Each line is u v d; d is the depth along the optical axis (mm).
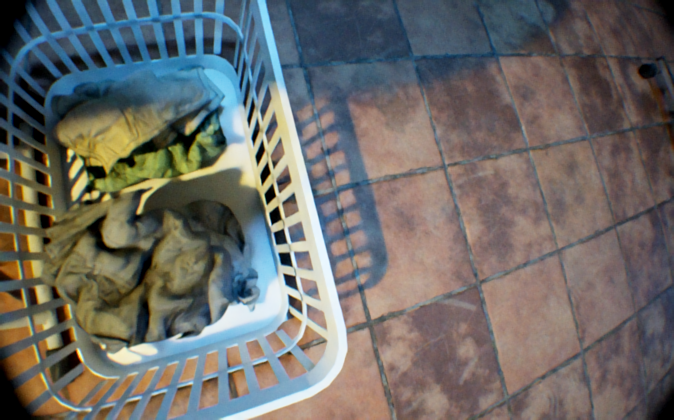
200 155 498
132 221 323
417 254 640
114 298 353
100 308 333
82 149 425
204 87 484
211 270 393
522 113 790
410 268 630
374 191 636
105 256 330
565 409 686
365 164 640
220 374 388
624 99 950
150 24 563
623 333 779
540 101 819
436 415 595
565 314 726
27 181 388
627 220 857
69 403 337
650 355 806
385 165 652
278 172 426
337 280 585
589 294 760
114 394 453
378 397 570
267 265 551
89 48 524
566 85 865
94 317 325
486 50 792
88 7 533
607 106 911
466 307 652
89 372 448
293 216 403
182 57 532
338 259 592
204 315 376
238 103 576
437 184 681
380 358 587
